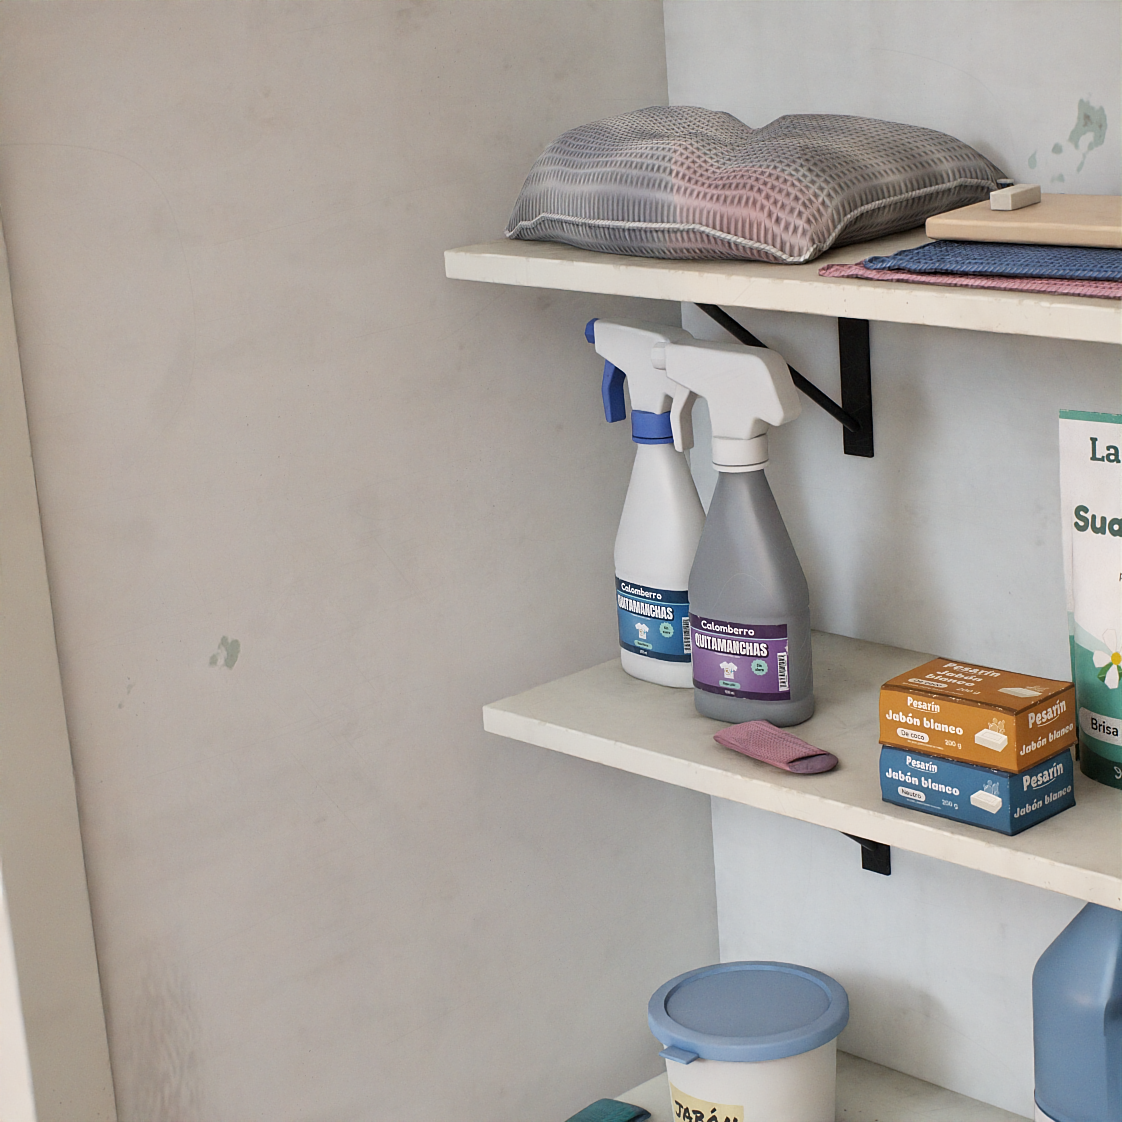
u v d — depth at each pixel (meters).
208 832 1.609
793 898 1.891
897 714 1.451
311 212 1.595
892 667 1.714
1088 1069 1.518
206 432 1.564
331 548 1.644
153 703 1.566
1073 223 1.365
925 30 1.620
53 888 1.524
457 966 1.775
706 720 1.637
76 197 1.478
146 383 1.529
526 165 1.712
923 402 1.692
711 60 1.756
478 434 1.717
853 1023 1.876
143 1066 1.601
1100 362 1.582
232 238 1.557
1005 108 1.590
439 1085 1.779
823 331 1.740
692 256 1.503
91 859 1.552
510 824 1.790
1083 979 1.516
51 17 1.450
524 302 1.728
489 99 1.681
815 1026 1.683
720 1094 1.689
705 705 1.637
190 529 1.566
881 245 1.510
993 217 1.406
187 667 1.580
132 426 1.527
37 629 1.490
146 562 1.548
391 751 1.704
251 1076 1.662
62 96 1.462
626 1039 1.905
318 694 1.654
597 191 1.539
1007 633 1.686
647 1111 1.801
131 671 1.552
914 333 1.683
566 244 1.605
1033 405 1.627
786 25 1.701
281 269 1.585
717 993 1.746
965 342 1.655
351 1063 1.720
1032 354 1.618
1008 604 1.679
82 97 1.471
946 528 1.702
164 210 1.520
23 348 1.468
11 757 1.490
